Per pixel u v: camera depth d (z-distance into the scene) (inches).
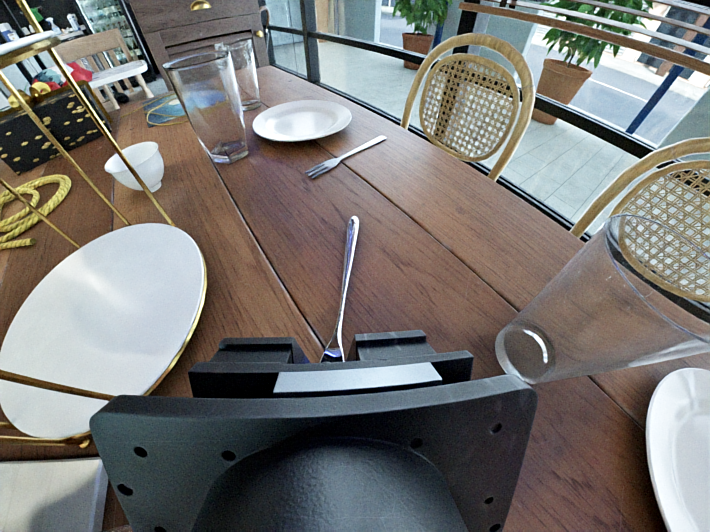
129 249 8.06
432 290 8.16
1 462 4.06
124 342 5.99
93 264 7.61
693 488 4.12
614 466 4.84
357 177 11.94
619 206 16.37
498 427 1.98
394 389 2.11
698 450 4.60
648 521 4.04
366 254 9.05
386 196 11.12
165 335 6.19
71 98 13.46
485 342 7.05
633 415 5.54
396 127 15.50
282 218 10.15
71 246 9.13
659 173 13.64
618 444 5.14
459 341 7.09
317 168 12.40
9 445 4.57
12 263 8.46
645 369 6.28
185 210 10.49
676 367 6.23
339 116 15.19
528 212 10.69
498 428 1.98
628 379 6.14
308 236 9.55
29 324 6.06
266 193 11.17
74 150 15.05
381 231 9.75
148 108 19.24
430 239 9.54
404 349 3.03
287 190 11.29
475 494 2.05
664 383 5.37
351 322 7.46
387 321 7.49
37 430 4.39
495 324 7.40
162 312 6.61
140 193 11.37
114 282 7.18
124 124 17.40
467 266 8.88
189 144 14.42
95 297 6.80
